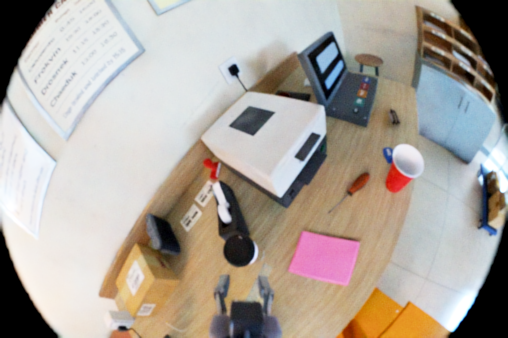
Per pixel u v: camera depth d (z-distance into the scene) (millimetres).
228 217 379
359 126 432
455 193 605
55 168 200
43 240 142
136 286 294
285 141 291
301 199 391
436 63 483
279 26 593
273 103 369
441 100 597
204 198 508
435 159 870
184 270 389
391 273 681
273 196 368
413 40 614
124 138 363
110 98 289
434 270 456
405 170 270
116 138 344
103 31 171
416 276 542
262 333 67
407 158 251
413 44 649
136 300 268
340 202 334
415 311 114
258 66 621
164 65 365
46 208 173
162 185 488
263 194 439
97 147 304
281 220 381
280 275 307
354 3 753
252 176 343
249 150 312
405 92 416
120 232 422
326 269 272
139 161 423
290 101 351
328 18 868
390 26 701
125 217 429
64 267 207
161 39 315
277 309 261
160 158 476
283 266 317
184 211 511
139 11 214
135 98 346
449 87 443
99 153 314
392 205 282
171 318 301
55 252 184
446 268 373
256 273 328
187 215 496
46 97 117
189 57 407
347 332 454
